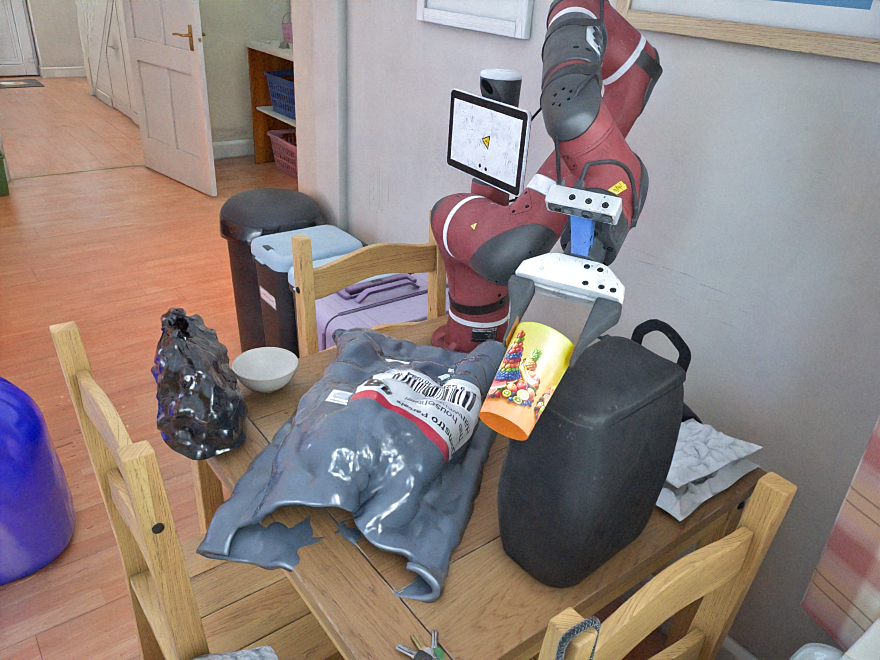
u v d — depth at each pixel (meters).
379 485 1.084
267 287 2.386
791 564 1.515
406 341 1.524
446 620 0.957
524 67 1.778
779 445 1.468
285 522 1.100
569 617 0.670
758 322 1.437
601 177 0.959
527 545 1.010
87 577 1.903
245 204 2.532
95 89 7.394
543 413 0.913
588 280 0.892
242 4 5.250
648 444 0.971
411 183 2.302
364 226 2.614
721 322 1.506
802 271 1.338
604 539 1.003
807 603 0.929
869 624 0.843
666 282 1.594
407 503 1.062
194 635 1.017
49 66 8.141
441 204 1.403
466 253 1.330
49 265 3.646
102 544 2.009
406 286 2.096
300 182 2.859
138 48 4.800
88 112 6.763
